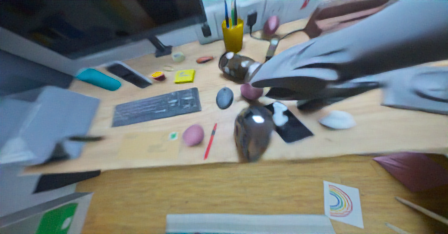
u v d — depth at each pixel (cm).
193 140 22.8
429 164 60.5
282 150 23.1
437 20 5.1
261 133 12.3
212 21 34.9
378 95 23.4
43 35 26.3
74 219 89.5
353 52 7.9
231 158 24.5
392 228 57.3
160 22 26.0
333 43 8.9
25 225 82.0
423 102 20.1
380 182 67.1
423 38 5.6
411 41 5.9
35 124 27.9
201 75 37.1
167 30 28.1
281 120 24.7
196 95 32.2
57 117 31.6
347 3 27.2
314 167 76.8
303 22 37.1
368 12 27.7
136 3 22.2
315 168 76.4
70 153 32.3
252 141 13.1
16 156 30.4
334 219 64.9
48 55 47.7
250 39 39.3
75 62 52.7
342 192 68.8
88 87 49.1
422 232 56.7
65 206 90.1
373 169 70.1
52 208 80.8
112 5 22.1
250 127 12.5
